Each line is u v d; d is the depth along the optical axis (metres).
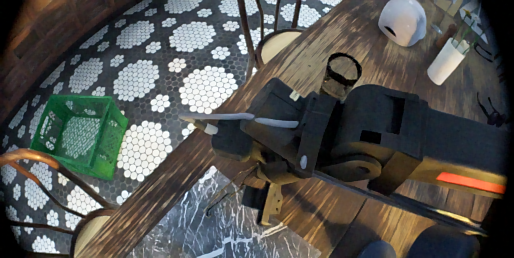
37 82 1.416
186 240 0.357
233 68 1.521
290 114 0.204
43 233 0.913
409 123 0.147
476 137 0.121
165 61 1.545
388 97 0.167
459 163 0.120
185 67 1.519
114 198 1.091
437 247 0.171
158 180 0.408
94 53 1.610
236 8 1.856
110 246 0.339
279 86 0.207
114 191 1.109
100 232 0.349
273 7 1.881
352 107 0.179
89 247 0.330
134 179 1.151
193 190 0.400
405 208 0.172
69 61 1.581
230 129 0.273
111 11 1.713
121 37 1.690
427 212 0.168
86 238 0.585
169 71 1.501
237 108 0.485
